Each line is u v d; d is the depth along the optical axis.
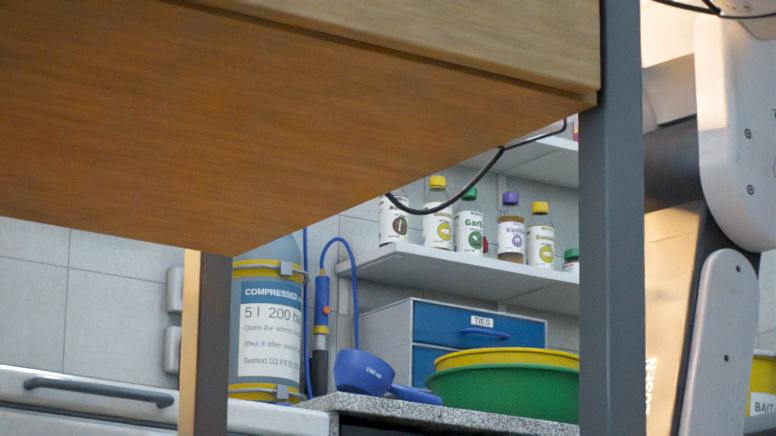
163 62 1.536
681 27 2.371
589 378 1.571
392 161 1.748
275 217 1.906
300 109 1.629
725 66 2.300
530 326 4.474
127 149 1.728
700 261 2.274
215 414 2.072
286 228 1.939
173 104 1.622
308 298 4.403
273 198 1.851
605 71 1.616
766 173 2.303
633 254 1.590
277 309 4.156
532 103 1.608
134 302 4.191
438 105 1.616
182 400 2.086
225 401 2.081
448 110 1.626
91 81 1.576
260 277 4.167
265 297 4.156
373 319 4.376
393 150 1.720
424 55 1.527
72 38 1.492
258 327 4.140
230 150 1.727
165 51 1.515
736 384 2.257
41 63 1.540
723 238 2.306
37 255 4.102
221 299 2.103
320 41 1.493
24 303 4.066
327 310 4.351
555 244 4.771
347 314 4.440
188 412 2.072
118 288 4.179
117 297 4.173
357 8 1.488
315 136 1.690
